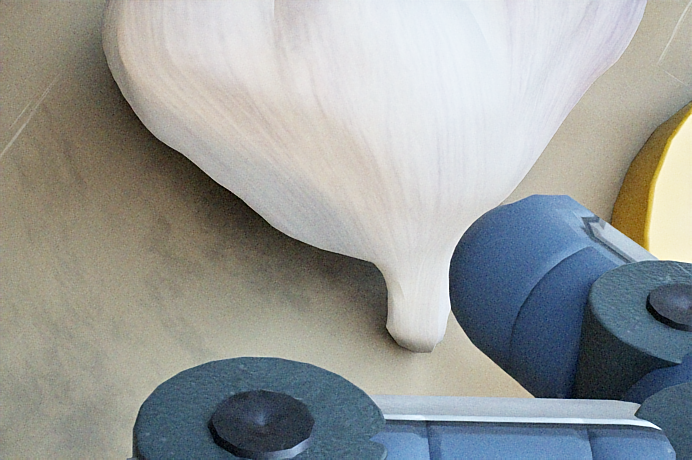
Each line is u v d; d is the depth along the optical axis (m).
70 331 0.204
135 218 0.211
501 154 0.186
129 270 0.209
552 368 0.127
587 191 0.236
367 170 0.180
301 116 0.175
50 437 0.199
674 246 0.224
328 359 0.215
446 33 0.176
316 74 0.171
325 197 0.188
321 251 0.219
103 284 0.207
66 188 0.209
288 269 0.217
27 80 0.212
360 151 0.177
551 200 0.138
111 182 0.212
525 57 0.182
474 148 0.182
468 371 0.221
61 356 0.203
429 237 0.196
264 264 0.216
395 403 0.095
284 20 0.171
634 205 0.229
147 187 0.213
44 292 0.204
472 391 0.220
